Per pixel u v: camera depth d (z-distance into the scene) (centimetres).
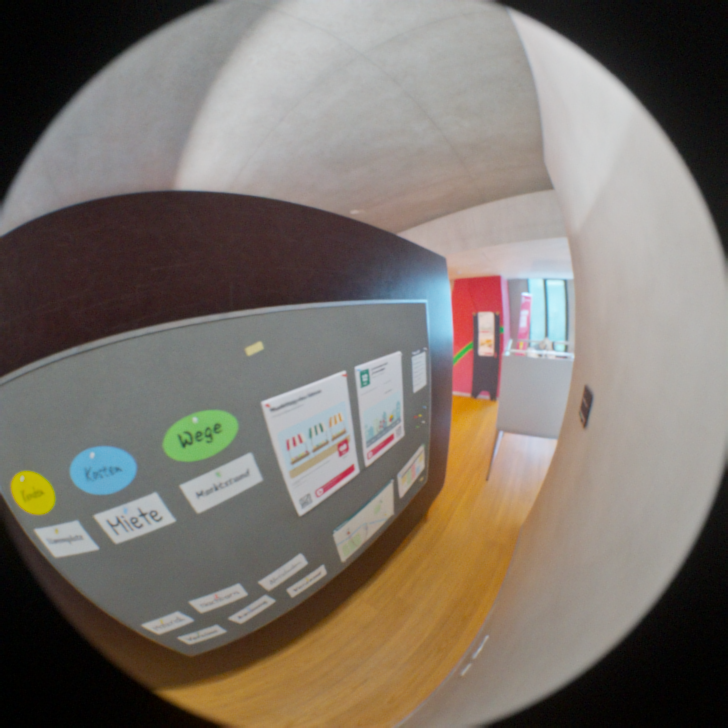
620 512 16.2
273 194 131.7
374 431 86.7
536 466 198.0
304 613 62.3
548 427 151.2
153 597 18.8
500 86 26.5
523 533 111.2
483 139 69.6
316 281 62.5
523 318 409.3
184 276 36.0
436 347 130.5
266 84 34.1
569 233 73.6
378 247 82.9
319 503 67.1
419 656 46.8
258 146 74.8
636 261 19.2
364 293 78.4
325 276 64.8
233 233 42.5
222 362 43.7
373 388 83.9
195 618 25.3
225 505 43.1
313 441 64.1
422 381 115.4
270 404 53.2
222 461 43.6
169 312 34.7
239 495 46.3
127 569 17.3
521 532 119.8
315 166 106.2
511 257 202.7
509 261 224.6
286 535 56.8
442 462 165.6
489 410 367.5
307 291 60.5
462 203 162.6
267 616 46.3
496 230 157.5
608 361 44.3
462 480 217.9
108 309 24.2
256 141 70.2
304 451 61.8
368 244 78.3
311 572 64.7
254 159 85.2
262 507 51.1
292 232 54.4
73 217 11.5
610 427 36.6
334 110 58.3
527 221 129.4
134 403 29.0
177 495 34.3
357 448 79.8
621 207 17.3
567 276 272.8
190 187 88.0
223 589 37.1
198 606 28.4
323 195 147.7
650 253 12.3
